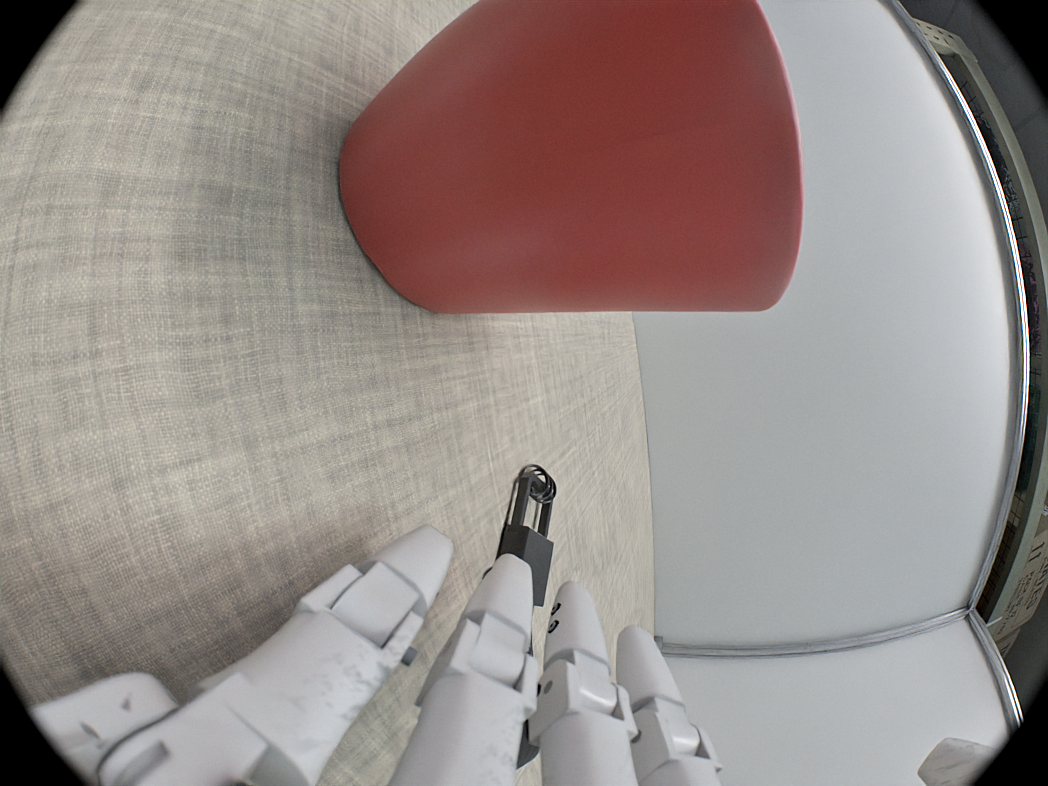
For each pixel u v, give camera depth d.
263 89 0.052
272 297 0.062
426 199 0.064
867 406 0.375
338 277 0.078
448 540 0.071
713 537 0.505
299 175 0.066
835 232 0.360
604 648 0.062
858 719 0.240
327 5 0.061
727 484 0.486
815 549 0.429
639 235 0.055
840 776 0.161
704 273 0.059
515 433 0.153
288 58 0.056
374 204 0.071
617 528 0.312
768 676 0.420
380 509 0.084
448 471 0.110
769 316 0.426
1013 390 0.219
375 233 0.076
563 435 0.204
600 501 0.265
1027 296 0.263
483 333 0.137
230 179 0.051
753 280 0.057
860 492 0.390
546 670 0.056
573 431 0.221
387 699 0.071
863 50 0.237
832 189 0.347
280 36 0.051
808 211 0.372
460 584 0.108
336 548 0.070
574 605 0.075
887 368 0.353
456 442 0.116
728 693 0.418
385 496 0.086
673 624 0.554
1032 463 0.241
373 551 0.079
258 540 0.054
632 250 0.059
